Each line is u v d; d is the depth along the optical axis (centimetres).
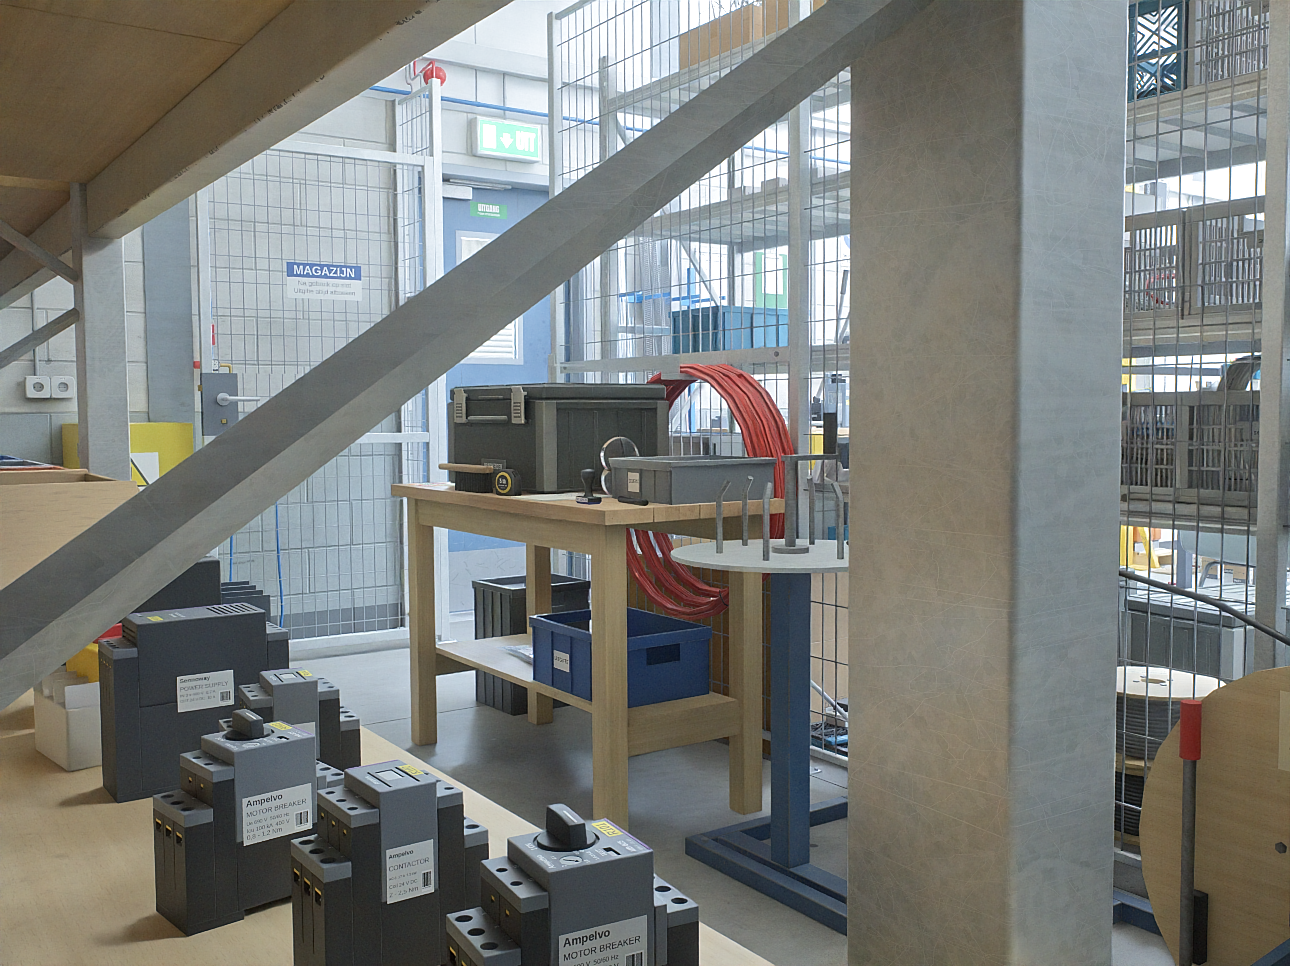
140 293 476.0
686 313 403.1
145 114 135.6
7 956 60.3
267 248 504.1
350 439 29.6
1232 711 166.2
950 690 41.7
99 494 134.3
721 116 35.2
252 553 506.2
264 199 502.5
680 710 279.8
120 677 83.6
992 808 40.4
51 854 74.3
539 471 303.9
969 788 41.2
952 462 41.2
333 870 54.5
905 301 42.7
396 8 81.0
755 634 290.7
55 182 181.4
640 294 574.9
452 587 577.4
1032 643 39.9
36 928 63.6
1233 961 167.5
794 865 247.3
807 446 320.5
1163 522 240.1
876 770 44.8
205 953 60.5
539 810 295.8
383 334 29.9
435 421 500.2
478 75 556.7
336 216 520.7
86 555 26.1
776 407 323.7
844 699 359.4
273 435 28.1
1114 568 42.4
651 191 34.0
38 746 96.6
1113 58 41.0
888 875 44.5
